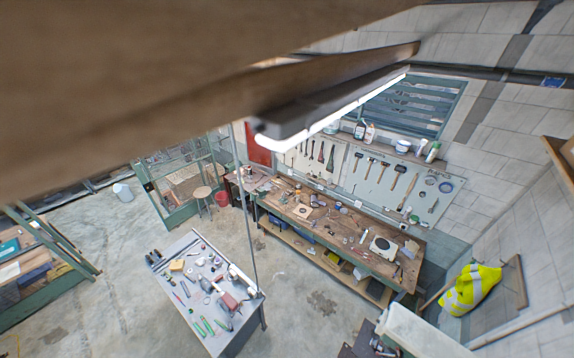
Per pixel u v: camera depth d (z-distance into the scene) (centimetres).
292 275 299.4
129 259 316.6
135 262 312.7
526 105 140.9
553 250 111.6
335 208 289.1
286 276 298.1
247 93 41.5
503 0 121.2
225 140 389.5
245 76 39.5
